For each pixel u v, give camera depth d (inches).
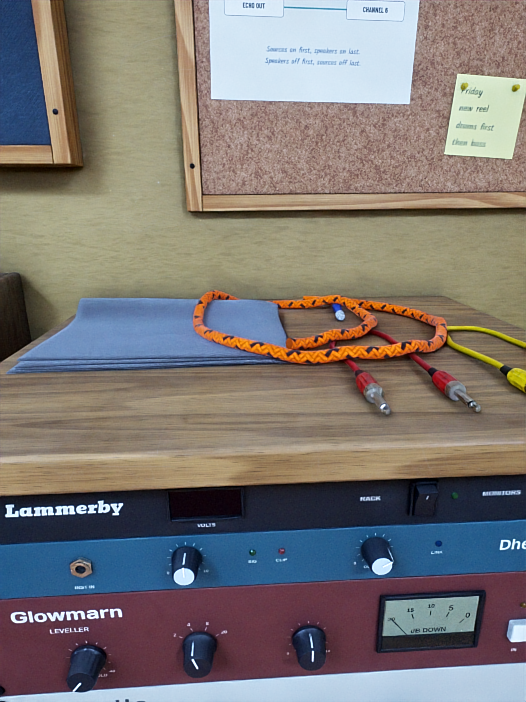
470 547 12.88
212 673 13.73
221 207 25.96
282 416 12.29
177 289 27.90
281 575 12.79
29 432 11.55
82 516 11.85
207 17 23.33
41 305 27.71
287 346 17.39
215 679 13.81
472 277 28.75
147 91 24.64
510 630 13.75
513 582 13.35
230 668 13.71
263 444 10.84
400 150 25.76
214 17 23.34
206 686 13.87
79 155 24.79
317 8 23.48
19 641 12.94
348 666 13.96
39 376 15.44
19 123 22.98
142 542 12.20
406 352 16.25
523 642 14.08
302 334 20.21
